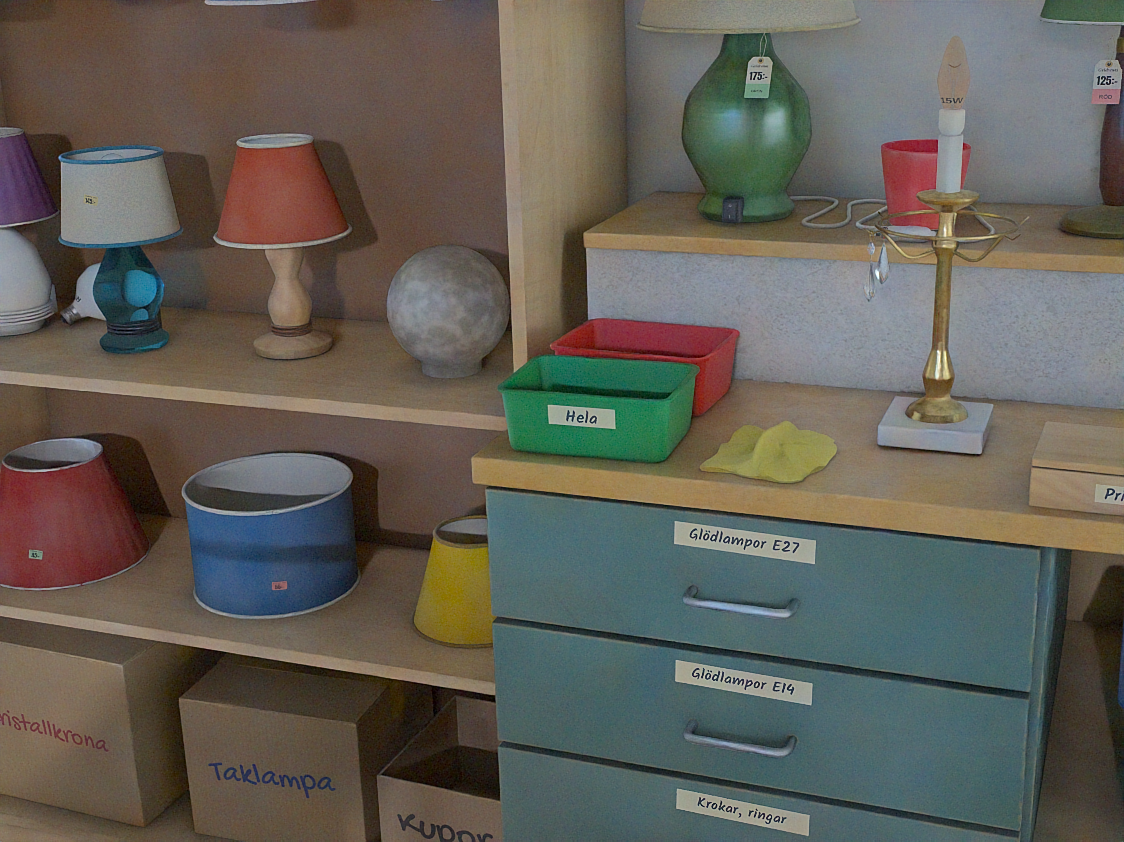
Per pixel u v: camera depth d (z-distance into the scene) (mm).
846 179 2080
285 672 2411
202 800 2392
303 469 2460
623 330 1914
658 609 1657
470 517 2258
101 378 2150
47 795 2502
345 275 2399
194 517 2273
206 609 2311
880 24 2002
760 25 1787
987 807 1588
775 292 1863
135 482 2681
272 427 2540
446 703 2585
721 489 1578
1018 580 1501
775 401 1826
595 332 1924
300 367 2171
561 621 1706
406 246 2345
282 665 2432
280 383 2100
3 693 2469
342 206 2363
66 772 2468
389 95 2277
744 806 1694
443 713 2445
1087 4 1693
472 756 2508
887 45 2007
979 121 1995
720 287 1886
